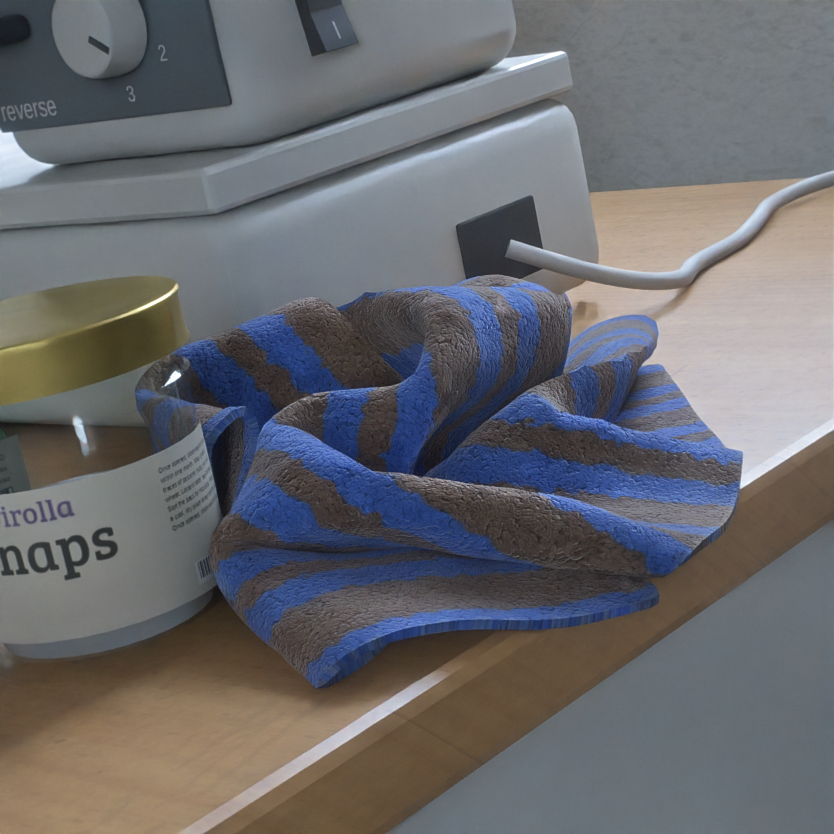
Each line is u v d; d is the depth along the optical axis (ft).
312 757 1.269
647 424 1.790
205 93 1.950
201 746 1.315
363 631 1.361
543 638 1.423
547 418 1.615
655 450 1.604
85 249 2.037
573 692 1.449
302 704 1.349
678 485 1.582
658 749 1.637
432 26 2.120
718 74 3.511
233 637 1.502
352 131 2.035
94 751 1.344
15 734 1.403
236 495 1.558
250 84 1.944
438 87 2.177
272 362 1.746
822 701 1.819
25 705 1.453
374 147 2.059
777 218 2.599
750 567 1.612
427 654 1.390
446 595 1.410
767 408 1.791
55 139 2.128
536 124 2.244
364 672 1.382
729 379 1.908
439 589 1.419
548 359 1.711
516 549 1.445
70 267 2.056
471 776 1.469
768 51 3.433
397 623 1.365
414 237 2.095
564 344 1.734
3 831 1.250
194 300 1.949
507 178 2.202
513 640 1.403
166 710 1.389
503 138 2.202
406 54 2.092
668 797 1.649
